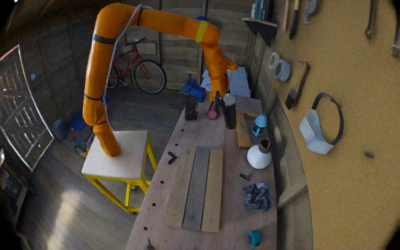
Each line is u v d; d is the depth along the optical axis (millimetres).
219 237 446
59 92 1667
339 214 176
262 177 674
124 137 795
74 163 1419
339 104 266
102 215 1040
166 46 2367
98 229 899
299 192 433
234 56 2296
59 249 426
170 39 2272
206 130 911
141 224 452
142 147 757
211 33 394
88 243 719
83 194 1144
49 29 946
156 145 1897
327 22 285
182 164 669
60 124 1575
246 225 485
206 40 411
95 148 697
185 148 744
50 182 1041
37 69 1004
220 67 514
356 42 175
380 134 119
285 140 742
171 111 2480
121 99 2674
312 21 382
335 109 297
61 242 524
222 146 822
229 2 1715
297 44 550
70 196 1049
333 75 305
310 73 449
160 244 400
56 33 1151
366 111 170
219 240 436
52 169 1202
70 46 1623
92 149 687
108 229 942
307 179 376
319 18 327
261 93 1425
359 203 128
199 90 1136
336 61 282
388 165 79
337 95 289
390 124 90
